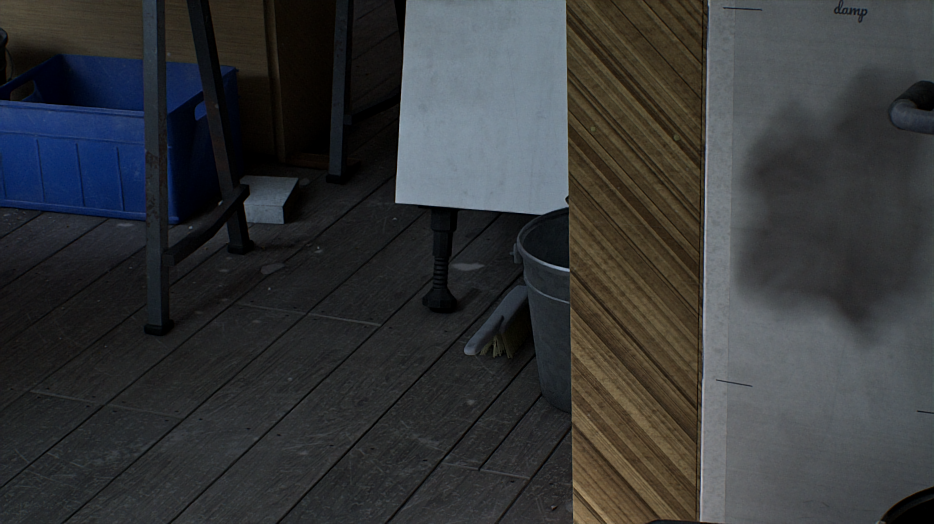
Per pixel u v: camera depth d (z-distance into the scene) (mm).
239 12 3899
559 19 3164
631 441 2421
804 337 2249
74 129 3702
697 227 2278
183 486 2790
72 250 3615
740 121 2181
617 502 2463
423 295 3377
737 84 2166
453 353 3161
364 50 4718
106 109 3663
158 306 3250
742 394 2308
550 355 2929
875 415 2251
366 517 2693
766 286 2243
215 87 3385
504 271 3459
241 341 3230
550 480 2770
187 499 2756
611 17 2222
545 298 2879
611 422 2422
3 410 3026
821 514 2326
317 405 3009
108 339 3253
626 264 2332
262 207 3695
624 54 2233
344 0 3809
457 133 3229
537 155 3193
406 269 3481
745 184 2207
